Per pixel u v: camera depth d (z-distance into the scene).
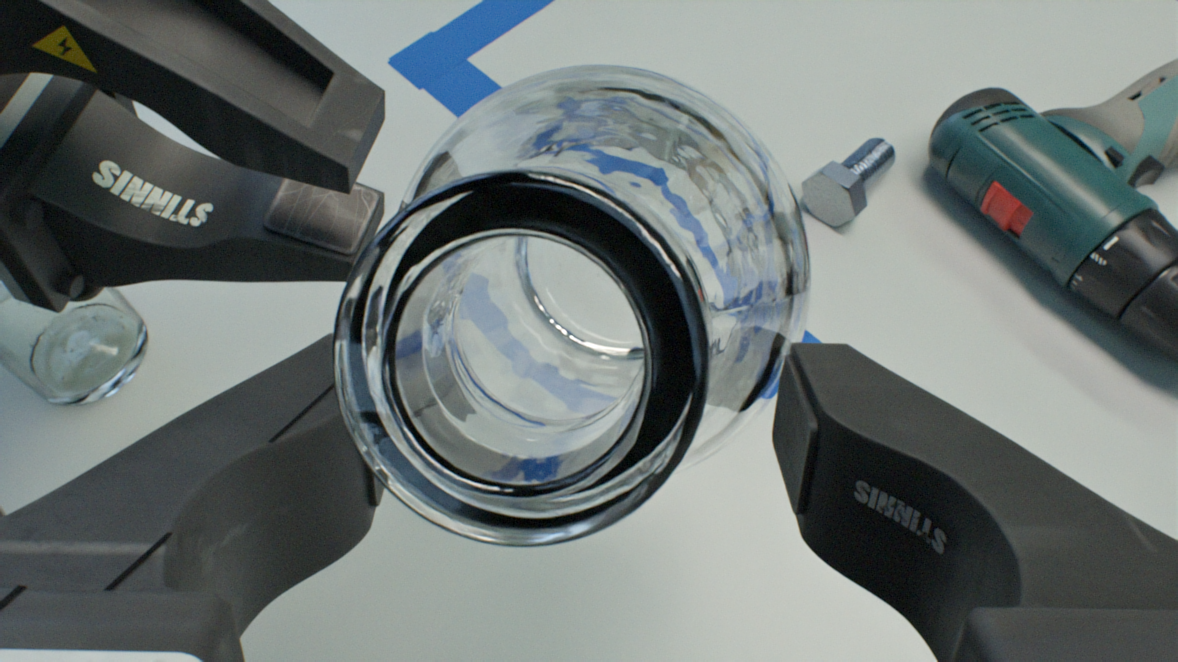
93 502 0.098
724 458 0.418
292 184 0.190
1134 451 0.406
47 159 0.188
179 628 0.070
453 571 0.400
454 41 0.568
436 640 0.386
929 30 0.545
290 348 0.464
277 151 0.158
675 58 0.548
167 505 0.098
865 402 0.121
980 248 0.465
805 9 0.562
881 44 0.542
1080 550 0.095
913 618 0.117
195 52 0.155
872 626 0.376
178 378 0.459
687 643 0.378
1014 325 0.442
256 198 0.191
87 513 0.096
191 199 0.200
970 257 0.463
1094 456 0.406
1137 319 0.406
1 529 0.094
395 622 0.391
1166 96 0.452
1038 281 0.453
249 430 0.112
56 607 0.071
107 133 0.197
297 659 0.386
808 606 0.382
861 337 0.444
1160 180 0.479
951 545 0.108
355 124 0.161
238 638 0.075
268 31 0.158
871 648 0.372
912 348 0.439
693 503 0.408
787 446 0.134
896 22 0.551
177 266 0.201
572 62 0.552
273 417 0.114
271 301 0.479
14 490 0.434
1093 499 0.103
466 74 0.553
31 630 0.069
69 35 0.140
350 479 0.121
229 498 0.106
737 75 0.538
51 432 0.449
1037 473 0.107
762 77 0.535
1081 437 0.411
